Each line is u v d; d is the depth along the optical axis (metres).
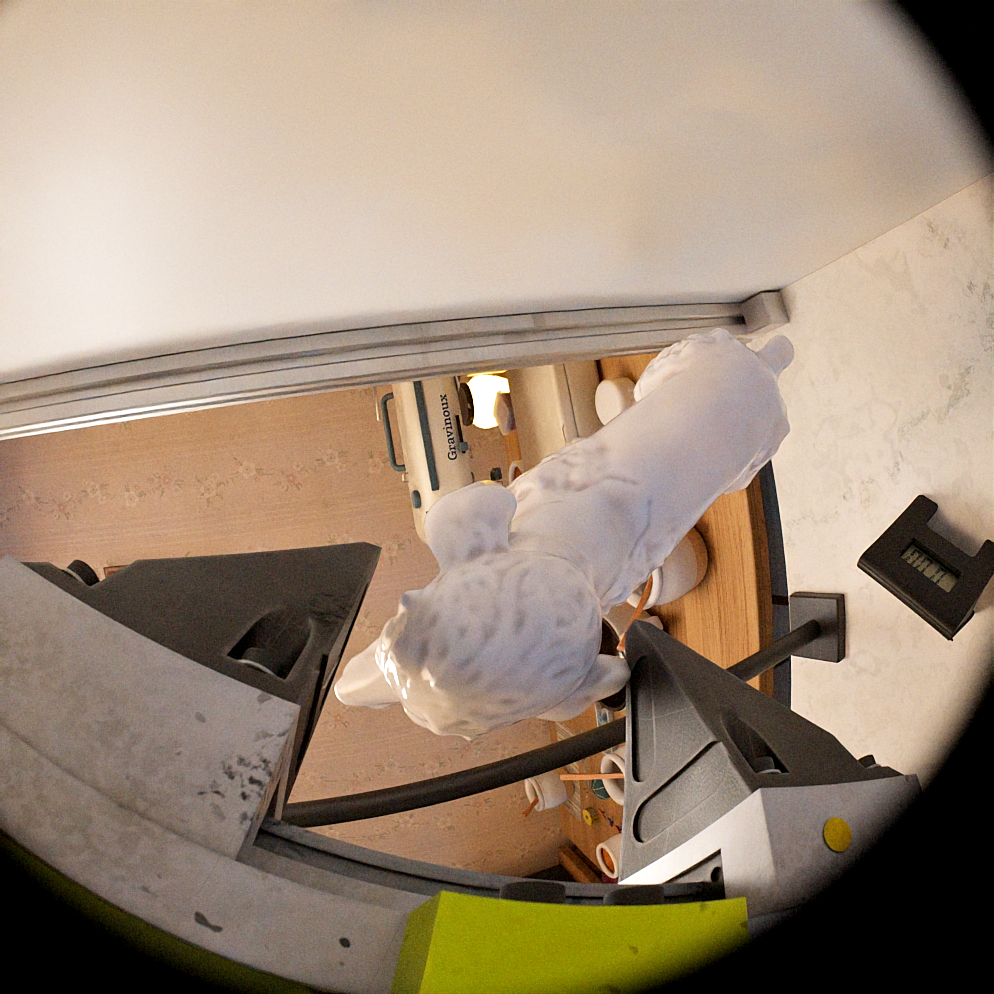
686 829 0.059
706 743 0.067
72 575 0.059
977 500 0.218
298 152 0.154
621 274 0.313
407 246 0.236
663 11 0.107
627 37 0.118
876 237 0.280
